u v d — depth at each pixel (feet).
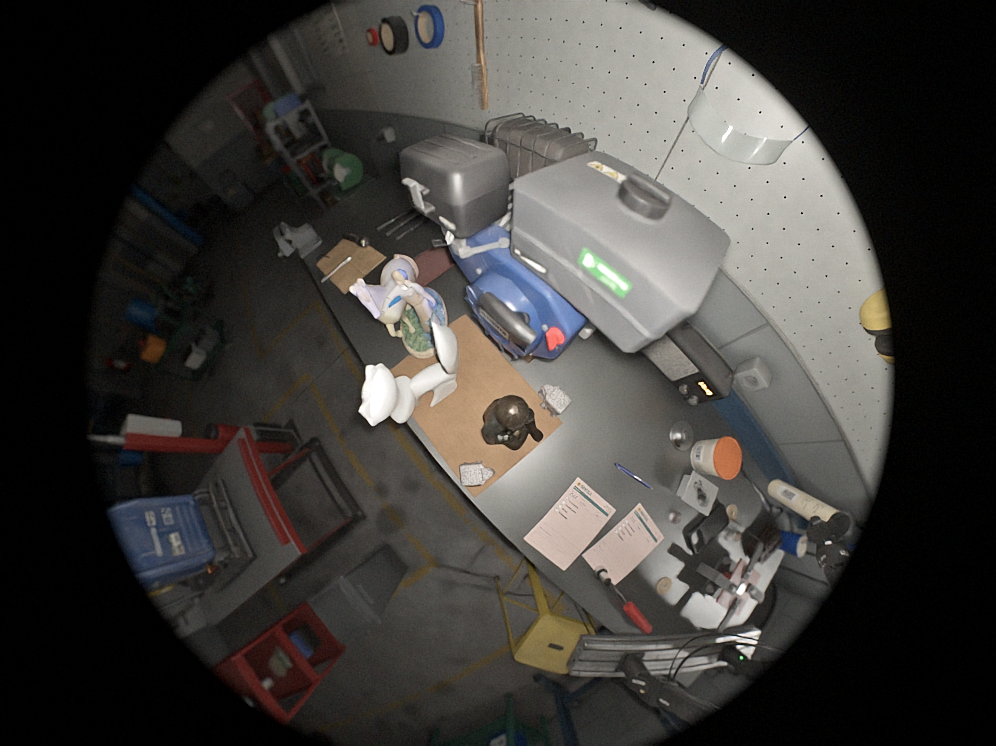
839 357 0.586
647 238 0.522
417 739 2.181
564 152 0.723
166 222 5.821
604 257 0.547
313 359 5.358
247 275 6.757
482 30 0.725
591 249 0.562
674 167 0.864
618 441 1.755
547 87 0.945
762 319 1.012
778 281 0.764
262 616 3.217
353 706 2.488
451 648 3.263
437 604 3.627
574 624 1.873
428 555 3.976
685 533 1.462
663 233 0.531
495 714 2.555
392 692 2.763
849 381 0.559
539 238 0.689
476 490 1.689
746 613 1.060
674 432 1.716
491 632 3.389
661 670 0.949
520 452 1.762
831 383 0.676
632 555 1.459
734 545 1.345
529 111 1.187
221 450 2.757
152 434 1.576
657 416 1.793
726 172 0.660
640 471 1.669
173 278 7.599
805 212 0.453
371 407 1.105
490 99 1.267
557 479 1.699
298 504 4.277
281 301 6.077
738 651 0.780
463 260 1.232
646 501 1.590
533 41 0.696
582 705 2.424
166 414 5.105
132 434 1.272
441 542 4.059
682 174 0.859
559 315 0.920
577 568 1.470
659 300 0.494
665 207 0.484
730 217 0.805
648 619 1.244
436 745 1.875
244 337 5.789
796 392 0.976
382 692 2.744
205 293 6.755
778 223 0.599
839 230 0.353
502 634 3.364
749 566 1.070
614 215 0.550
